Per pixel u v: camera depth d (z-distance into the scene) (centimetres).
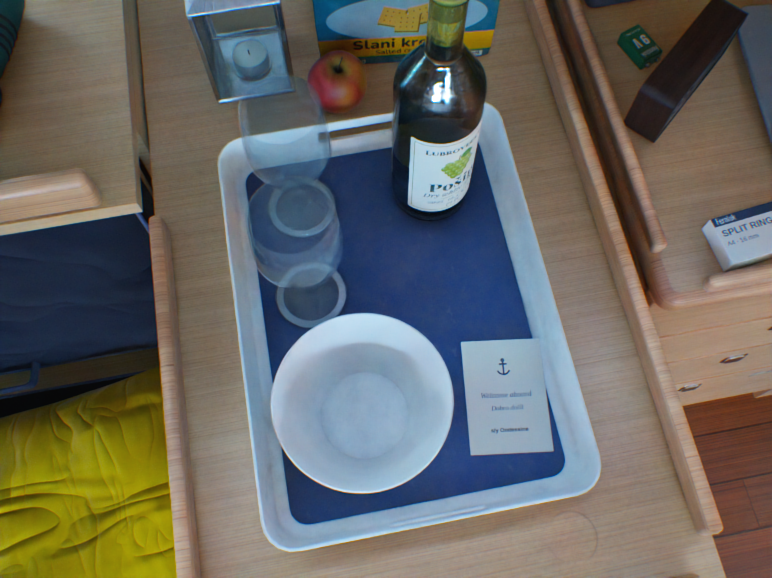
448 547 63.4
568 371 65.9
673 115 77.8
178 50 82.6
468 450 65.8
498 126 75.2
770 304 84.1
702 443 156.1
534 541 63.5
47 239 78.0
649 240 72.6
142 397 105.4
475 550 63.3
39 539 98.3
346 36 77.3
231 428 67.2
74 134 72.8
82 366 127.6
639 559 63.0
